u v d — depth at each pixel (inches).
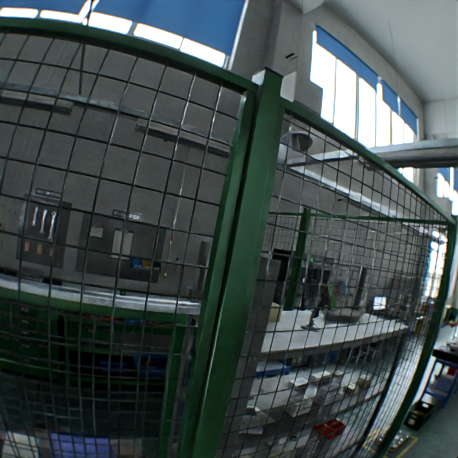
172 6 123.42
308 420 34.41
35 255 103.19
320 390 39.73
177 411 38.81
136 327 100.90
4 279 15.36
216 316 22.15
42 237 104.58
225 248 22.04
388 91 227.12
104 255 119.14
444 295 50.87
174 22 125.51
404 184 36.16
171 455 39.90
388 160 69.66
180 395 38.80
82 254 114.15
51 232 105.26
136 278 126.92
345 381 49.07
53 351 88.00
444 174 312.67
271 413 36.02
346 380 49.56
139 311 20.83
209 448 22.09
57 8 92.34
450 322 317.19
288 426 32.64
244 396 26.92
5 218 95.52
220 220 22.00
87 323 91.59
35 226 102.67
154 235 130.01
